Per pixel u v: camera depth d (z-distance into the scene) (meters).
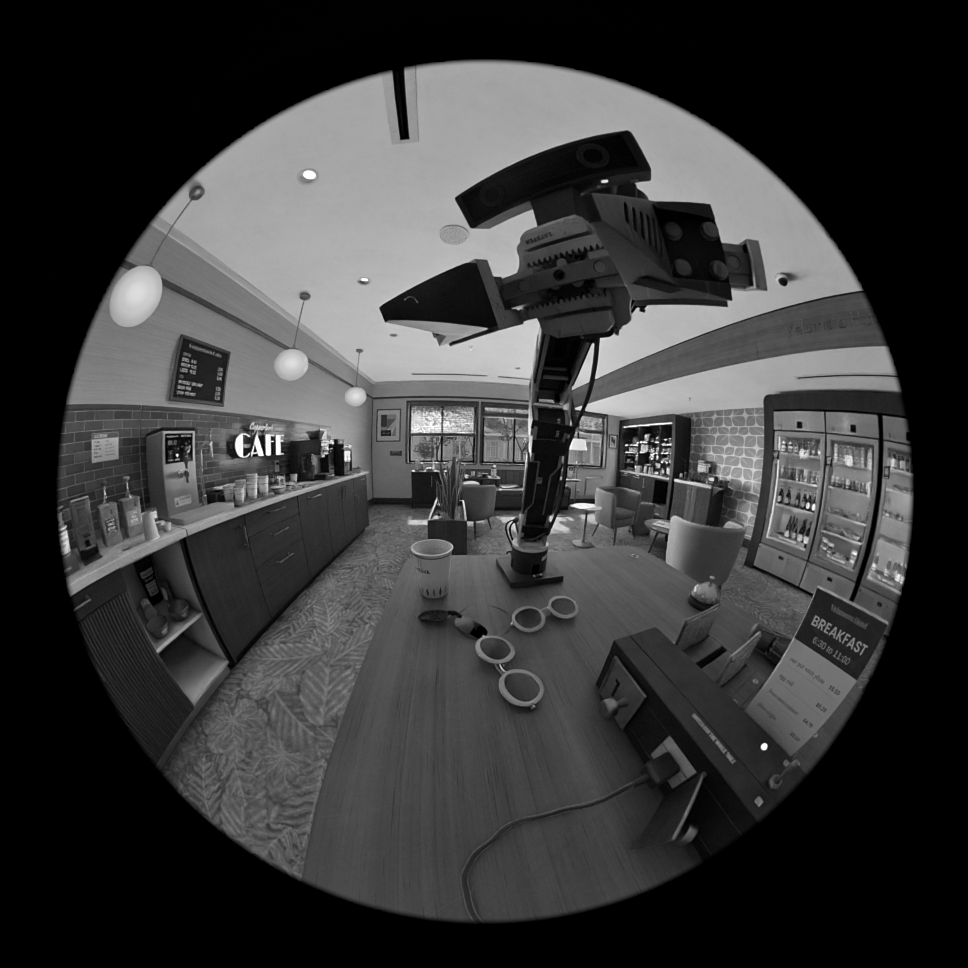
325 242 0.892
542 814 0.088
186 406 0.765
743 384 1.711
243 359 1.240
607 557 0.694
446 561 0.478
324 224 0.723
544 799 0.108
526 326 2.483
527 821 0.083
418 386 4.929
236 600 0.861
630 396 3.554
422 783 0.125
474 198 0.084
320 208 0.578
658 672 0.176
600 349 2.842
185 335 0.557
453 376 4.656
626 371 3.219
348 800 0.083
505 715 0.223
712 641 0.233
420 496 4.925
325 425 2.964
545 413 0.386
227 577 0.826
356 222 0.802
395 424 4.998
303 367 1.580
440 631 0.384
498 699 0.248
